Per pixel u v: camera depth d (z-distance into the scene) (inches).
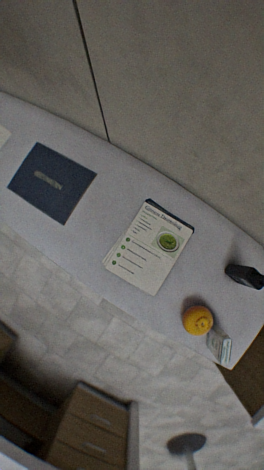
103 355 53.95
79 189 19.10
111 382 53.58
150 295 18.70
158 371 53.82
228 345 14.64
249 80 5.44
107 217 19.13
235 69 5.36
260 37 3.60
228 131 8.85
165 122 11.40
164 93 8.92
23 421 39.96
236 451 52.02
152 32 5.50
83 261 18.95
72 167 19.19
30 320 54.19
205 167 13.58
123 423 42.20
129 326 54.37
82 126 19.21
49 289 54.63
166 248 18.79
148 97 9.90
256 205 13.44
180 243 18.81
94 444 31.10
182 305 18.84
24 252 54.99
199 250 19.05
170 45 5.80
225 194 15.26
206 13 3.75
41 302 54.45
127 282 18.90
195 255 19.03
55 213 19.00
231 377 29.84
